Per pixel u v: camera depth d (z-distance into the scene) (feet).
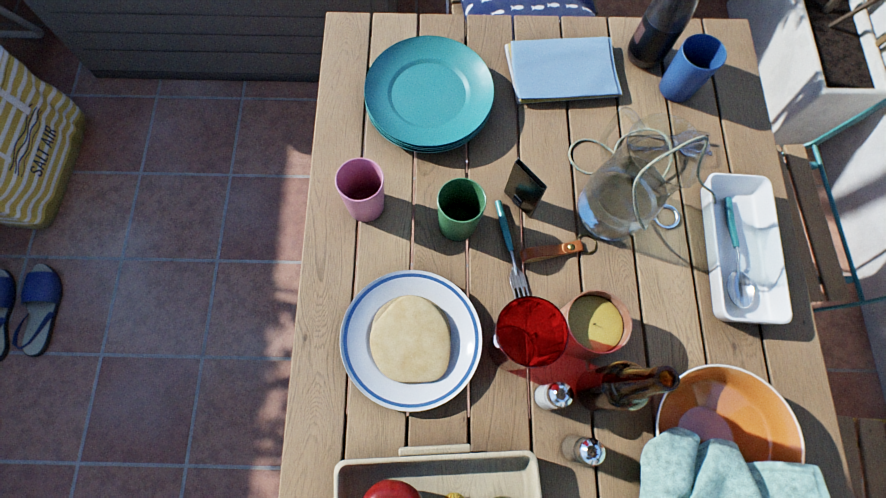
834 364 4.853
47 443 4.605
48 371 4.806
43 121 5.021
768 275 2.553
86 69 5.881
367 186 2.696
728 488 2.070
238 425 4.660
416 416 2.376
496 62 3.004
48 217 5.166
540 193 2.414
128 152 5.543
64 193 5.367
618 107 2.920
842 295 3.517
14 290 5.024
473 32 3.072
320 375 2.433
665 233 2.668
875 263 4.879
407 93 2.839
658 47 2.791
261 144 5.580
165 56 5.441
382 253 2.628
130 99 5.756
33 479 4.510
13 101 4.667
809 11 5.049
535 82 2.880
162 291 5.055
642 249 2.639
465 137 2.720
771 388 2.214
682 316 2.529
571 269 2.604
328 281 2.580
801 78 4.923
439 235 2.660
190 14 4.879
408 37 3.058
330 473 2.297
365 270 2.599
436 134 2.729
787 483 2.099
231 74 5.720
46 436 4.623
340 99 2.920
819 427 2.367
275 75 5.721
